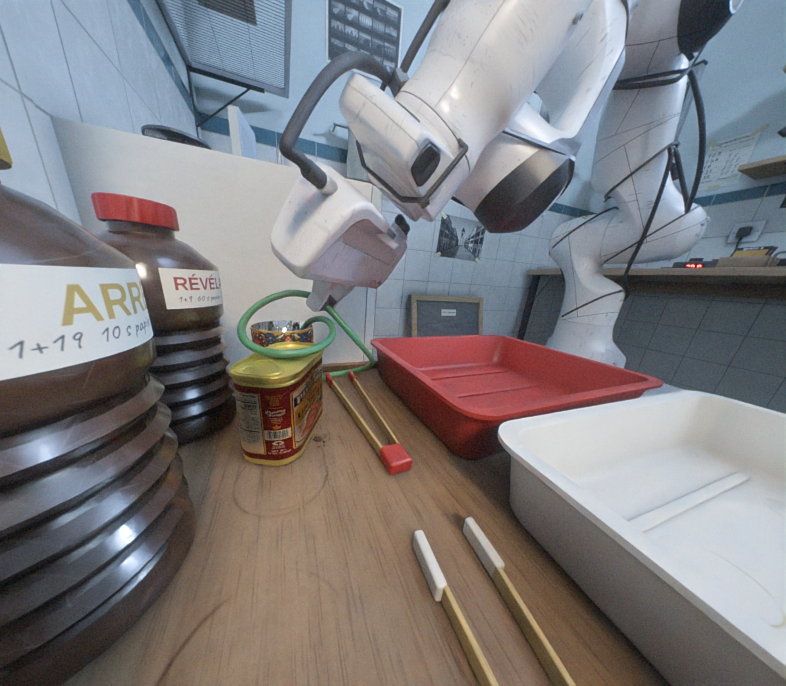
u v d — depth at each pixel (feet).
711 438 0.830
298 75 2.878
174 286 0.608
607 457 0.710
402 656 0.346
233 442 0.752
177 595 0.395
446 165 0.602
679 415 0.812
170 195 1.084
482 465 0.725
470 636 0.342
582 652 0.362
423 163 0.541
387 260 0.988
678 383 4.362
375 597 0.409
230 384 0.891
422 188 0.610
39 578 0.270
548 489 0.456
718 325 3.925
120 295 0.297
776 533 0.557
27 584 0.264
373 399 1.078
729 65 3.714
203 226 1.158
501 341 1.611
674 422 0.810
